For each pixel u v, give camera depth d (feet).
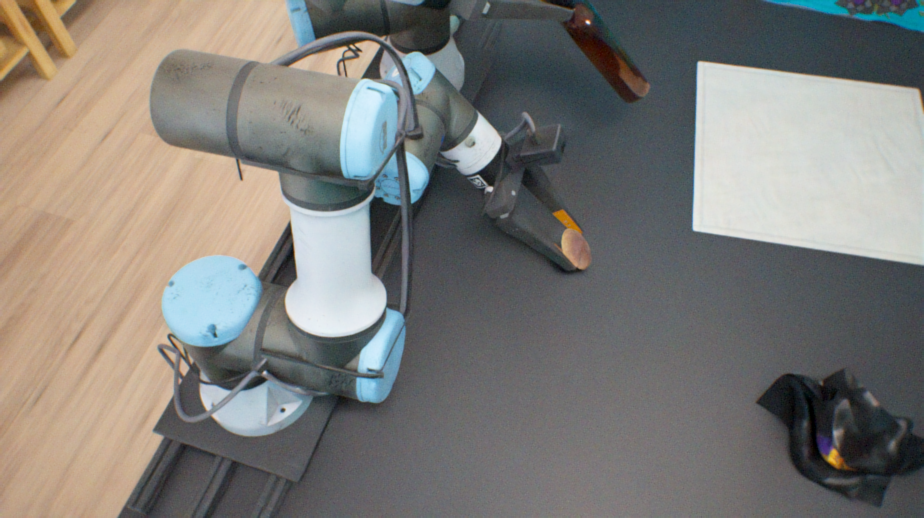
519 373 2.896
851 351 2.946
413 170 2.349
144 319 5.847
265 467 2.602
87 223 6.375
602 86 3.788
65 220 6.393
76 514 5.008
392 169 2.330
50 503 5.049
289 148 1.715
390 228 3.206
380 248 3.150
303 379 2.221
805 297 3.086
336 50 7.603
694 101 3.726
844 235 3.259
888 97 3.736
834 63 3.880
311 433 2.671
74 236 6.298
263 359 2.202
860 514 2.593
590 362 2.921
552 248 2.957
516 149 2.721
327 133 1.676
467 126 2.637
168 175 6.674
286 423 2.667
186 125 1.744
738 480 2.660
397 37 3.354
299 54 2.008
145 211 6.446
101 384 5.538
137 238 6.286
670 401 2.829
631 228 3.286
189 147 1.817
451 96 2.589
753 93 3.753
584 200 3.375
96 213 6.435
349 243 1.934
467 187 3.418
